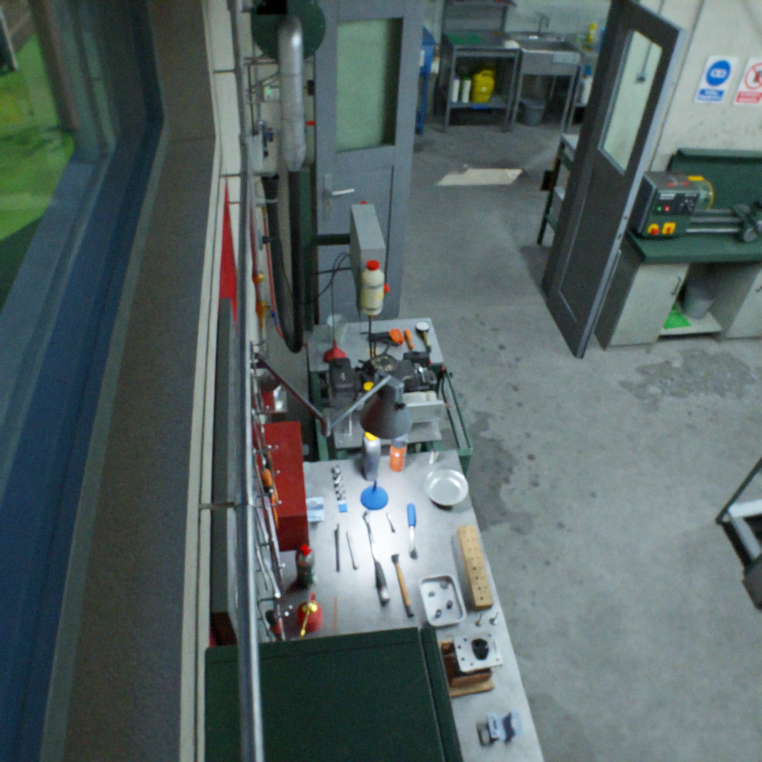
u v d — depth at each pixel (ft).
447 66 21.387
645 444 11.967
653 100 9.711
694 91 11.471
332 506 7.306
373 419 6.353
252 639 2.085
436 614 6.330
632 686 8.728
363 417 6.468
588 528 10.627
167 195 3.751
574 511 10.863
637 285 12.420
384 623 6.339
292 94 7.985
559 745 8.147
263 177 10.572
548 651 9.104
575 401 12.702
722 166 12.434
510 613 9.524
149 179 3.376
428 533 7.100
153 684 1.799
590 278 12.628
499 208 17.866
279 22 7.583
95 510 2.081
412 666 2.260
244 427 2.727
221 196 4.493
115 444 2.425
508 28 20.660
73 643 1.733
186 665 1.912
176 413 2.549
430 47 18.902
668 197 11.394
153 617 1.948
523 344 13.842
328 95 10.149
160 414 2.542
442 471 7.563
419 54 10.212
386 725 2.108
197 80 4.022
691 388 13.079
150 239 3.414
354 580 6.665
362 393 8.813
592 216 12.268
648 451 11.848
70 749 1.650
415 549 6.897
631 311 12.911
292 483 6.255
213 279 3.663
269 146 11.283
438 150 20.318
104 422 2.280
